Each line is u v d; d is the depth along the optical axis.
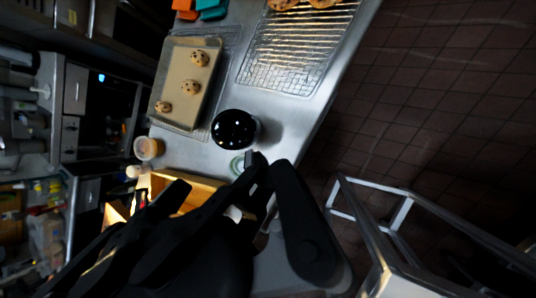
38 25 0.725
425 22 0.837
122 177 1.626
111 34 0.839
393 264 0.268
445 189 0.848
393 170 0.942
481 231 0.467
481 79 0.764
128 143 1.533
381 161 0.966
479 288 0.651
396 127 0.921
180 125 0.420
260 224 0.072
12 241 1.532
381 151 0.962
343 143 1.053
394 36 0.898
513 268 0.604
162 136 0.506
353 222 1.059
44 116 1.094
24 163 1.371
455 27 0.790
